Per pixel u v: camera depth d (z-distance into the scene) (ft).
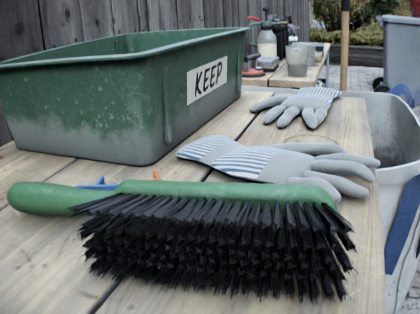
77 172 1.531
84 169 1.556
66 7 2.560
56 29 2.505
